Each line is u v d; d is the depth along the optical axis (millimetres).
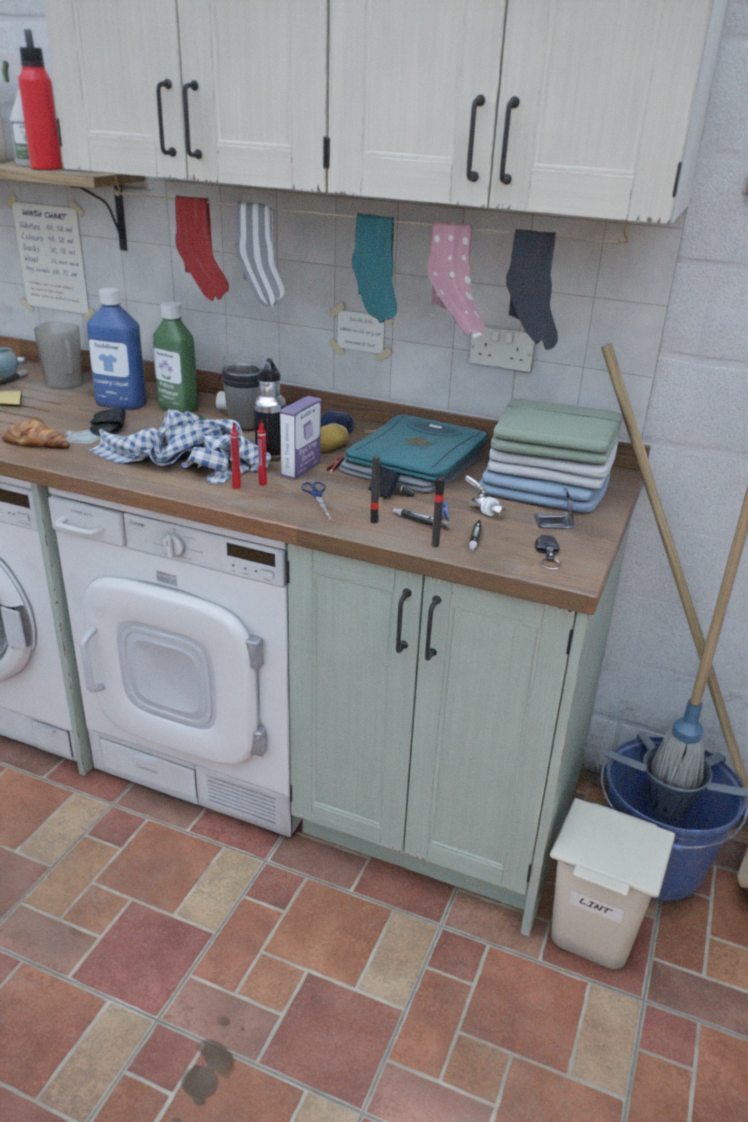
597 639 1922
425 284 2014
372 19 1530
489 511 1761
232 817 2265
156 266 2266
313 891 2072
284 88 1640
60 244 2346
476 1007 1830
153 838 2195
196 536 1859
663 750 2049
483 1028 1790
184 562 1916
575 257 1863
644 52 1398
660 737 2184
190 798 2278
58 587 2103
